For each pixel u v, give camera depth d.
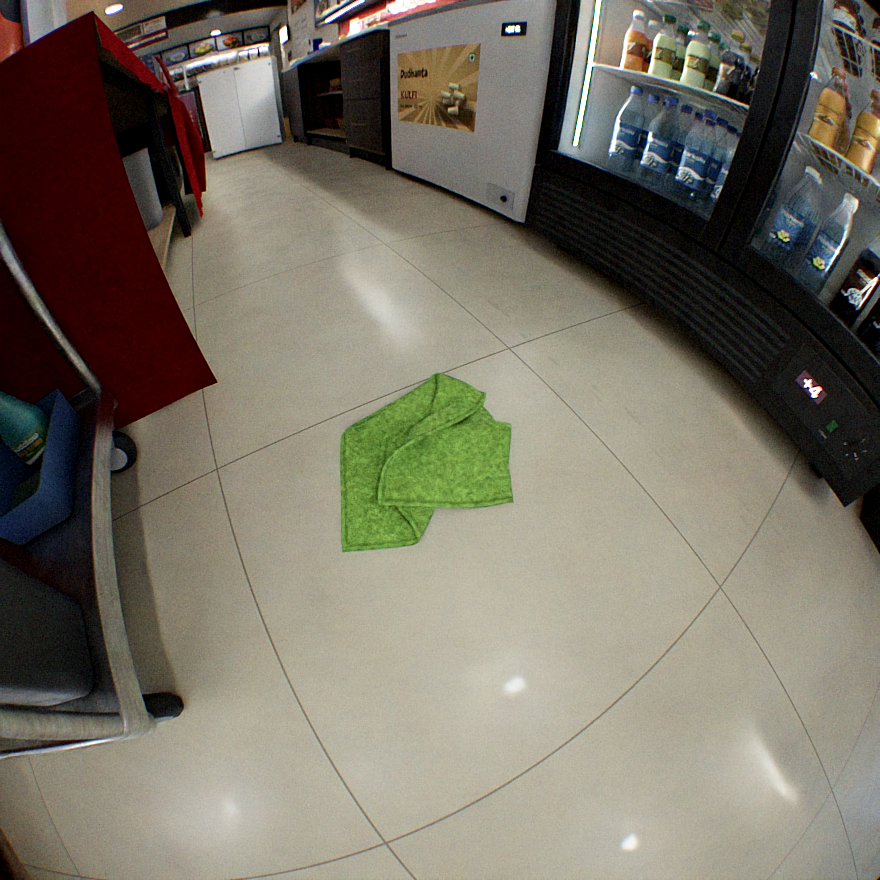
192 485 0.512
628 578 0.441
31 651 0.147
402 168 1.452
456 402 0.588
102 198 0.284
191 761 0.277
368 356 0.684
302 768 0.297
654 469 0.546
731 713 0.303
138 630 0.370
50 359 0.382
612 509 0.504
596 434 0.586
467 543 0.475
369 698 0.356
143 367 0.508
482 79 0.774
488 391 0.636
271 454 0.550
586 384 0.656
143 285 0.416
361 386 0.637
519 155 0.876
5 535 0.242
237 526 0.477
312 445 0.562
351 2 1.254
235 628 0.393
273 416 0.595
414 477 0.503
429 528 0.487
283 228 1.112
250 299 0.820
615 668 0.370
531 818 0.261
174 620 0.388
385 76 1.165
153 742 0.280
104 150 0.237
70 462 0.338
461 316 0.767
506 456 0.541
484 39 0.645
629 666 0.370
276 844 0.227
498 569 0.454
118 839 0.160
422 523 0.478
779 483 0.527
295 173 1.711
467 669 0.380
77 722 0.132
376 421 0.561
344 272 0.885
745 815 0.188
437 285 0.845
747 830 0.167
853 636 0.310
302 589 0.431
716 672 0.345
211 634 0.384
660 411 0.624
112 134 0.228
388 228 1.073
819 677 0.291
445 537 0.480
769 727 0.270
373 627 0.408
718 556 0.450
